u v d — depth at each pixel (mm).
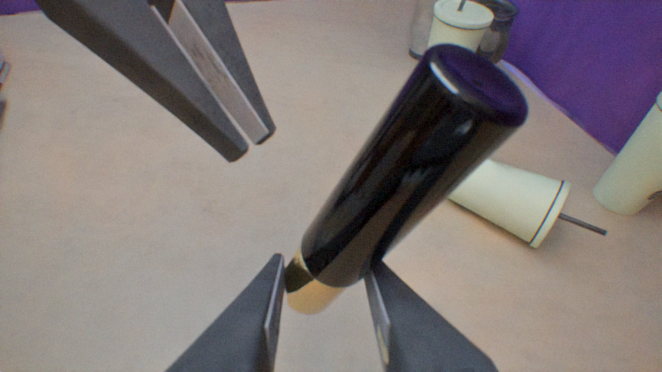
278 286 152
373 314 152
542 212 480
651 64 613
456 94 87
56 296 436
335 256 138
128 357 398
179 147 620
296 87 766
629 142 551
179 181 570
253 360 105
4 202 519
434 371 97
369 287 162
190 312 436
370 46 910
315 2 1061
